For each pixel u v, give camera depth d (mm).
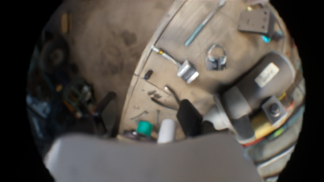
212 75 222
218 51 169
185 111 87
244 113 125
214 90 258
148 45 194
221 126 184
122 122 629
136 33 854
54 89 1082
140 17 689
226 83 228
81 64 1287
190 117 76
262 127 73
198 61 203
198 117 67
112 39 911
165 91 301
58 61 739
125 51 1056
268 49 88
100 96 2075
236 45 138
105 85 1673
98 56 1132
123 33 851
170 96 314
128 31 831
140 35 873
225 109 173
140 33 853
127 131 751
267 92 79
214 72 214
